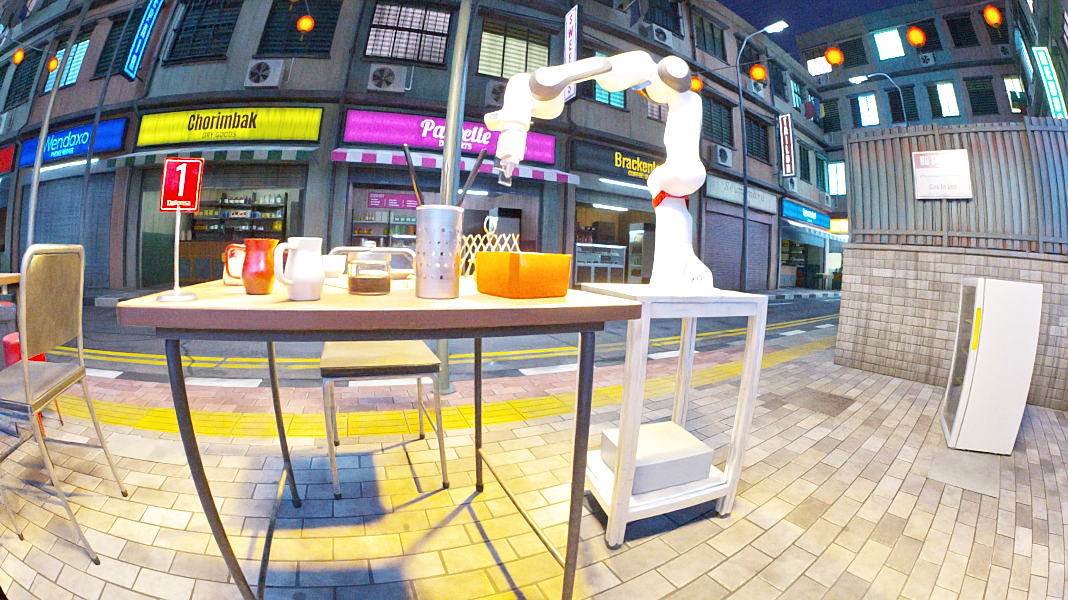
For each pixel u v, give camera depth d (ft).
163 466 2.810
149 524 1.830
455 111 7.036
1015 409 2.464
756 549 2.823
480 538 3.210
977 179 5.239
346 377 3.577
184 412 1.156
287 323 1.262
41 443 0.787
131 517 1.736
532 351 11.196
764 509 3.457
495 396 7.352
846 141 8.931
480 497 3.939
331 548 2.658
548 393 7.693
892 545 2.179
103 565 0.942
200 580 1.597
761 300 3.258
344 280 2.699
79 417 2.602
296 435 4.678
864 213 8.824
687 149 3.386
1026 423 2.847
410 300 1.724
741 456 3.369
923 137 6.638
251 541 2.357
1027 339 2.428
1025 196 3.843
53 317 1.224
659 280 3.584
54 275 1.230
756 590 2.266
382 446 4.881
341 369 3.500
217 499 2.736
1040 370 3.224
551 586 2.597
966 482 2.490
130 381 4.576
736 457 3.349
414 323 1.495
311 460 4.132
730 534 3.131
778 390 7.559
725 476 3.453
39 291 1.018
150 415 3.773
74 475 1.568
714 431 5.742
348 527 3.026
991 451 2.718
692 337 4.412
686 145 3.413
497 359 10.113
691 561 2.816
